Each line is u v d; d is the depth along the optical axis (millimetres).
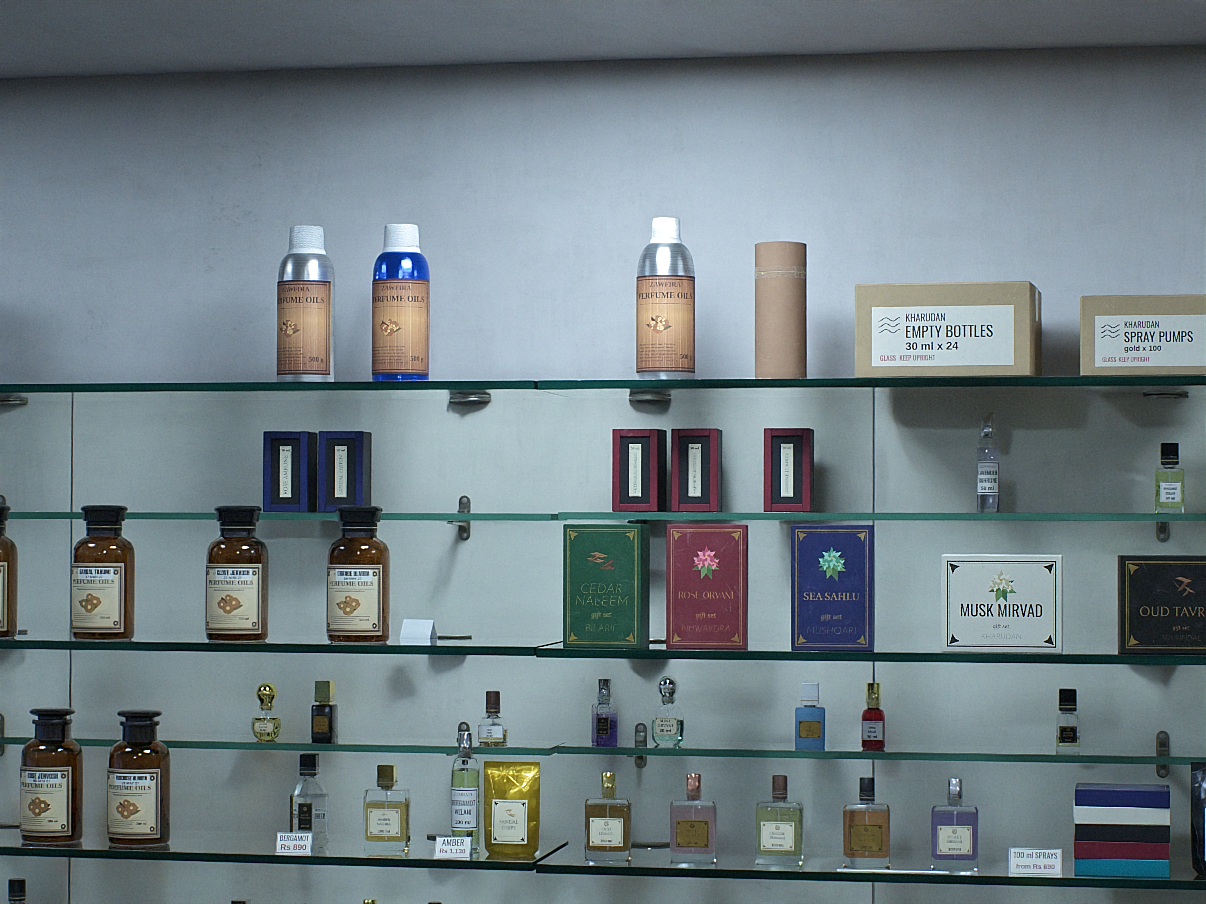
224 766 4070
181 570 4090
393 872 4018
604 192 3990
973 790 3865
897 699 3888
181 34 3785
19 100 4162
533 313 4005
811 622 3677
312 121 4075
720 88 3962
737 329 3949
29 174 4156
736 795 3927
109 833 3888
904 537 3892
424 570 4021
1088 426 3848
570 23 3697
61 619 4123
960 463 3880
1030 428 3863
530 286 4007
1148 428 3833
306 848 3800
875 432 3903
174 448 4097
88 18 3663
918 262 3903
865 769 3894
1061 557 3619
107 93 4136
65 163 4146
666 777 3946
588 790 3967
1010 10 3589
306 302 3831
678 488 3844
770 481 3820
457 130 4033
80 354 4133
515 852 3779
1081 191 3863
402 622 4025
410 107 4048
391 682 4025
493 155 4022
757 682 3926
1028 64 3881
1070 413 3853
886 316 3684
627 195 3984
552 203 4004
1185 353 3605
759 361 3731
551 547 3986
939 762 3875
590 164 3995
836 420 3914
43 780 3893
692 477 3844
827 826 3902
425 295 3826
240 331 4087
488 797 3796
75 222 4140
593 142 3995
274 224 4082
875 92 3921
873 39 3812
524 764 3797
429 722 4013
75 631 3870
